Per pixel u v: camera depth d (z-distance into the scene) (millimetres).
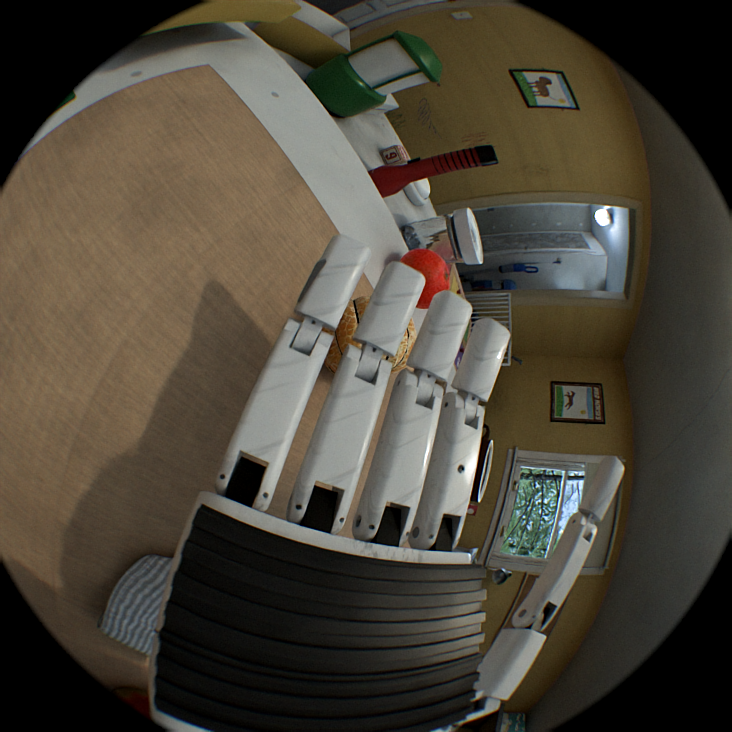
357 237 191
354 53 99
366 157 261
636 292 1059
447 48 383
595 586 723
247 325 118
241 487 53
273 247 125
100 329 58
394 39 71
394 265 74
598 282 1969
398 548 50
